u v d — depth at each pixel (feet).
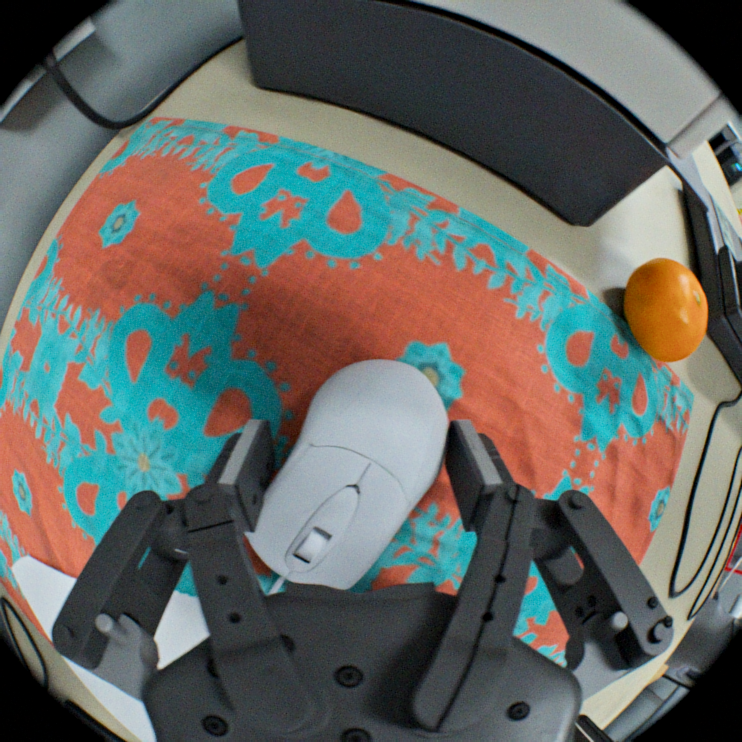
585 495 0.239
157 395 0.410
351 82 0.406
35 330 0.397
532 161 0.402
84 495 0.377
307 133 0.481
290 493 0.320
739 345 0.412
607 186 0.345
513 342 0.453
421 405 0.346
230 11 0.437
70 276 0.416
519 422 0.440
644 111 0.182
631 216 0.522
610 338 0.469
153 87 0.492
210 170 0.456
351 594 0.179
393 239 0.459
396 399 0.337
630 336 0.474
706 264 0.472
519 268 0.469
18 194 0.304
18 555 0.320
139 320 0.420
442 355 0.443
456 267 0.461
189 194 0.448
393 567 0.404
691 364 0.491
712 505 0.458
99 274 0.421
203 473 0.403
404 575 0.404
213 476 0.291
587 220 0.440
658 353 0.399
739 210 3.840
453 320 0.450
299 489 0.317
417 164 0.485
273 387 0.423
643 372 0.469
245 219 0.449
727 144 2.457
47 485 0.366
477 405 0.438
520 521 0.224
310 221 0.455
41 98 0.176
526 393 0.446
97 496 0.380
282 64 0.395
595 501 0.434
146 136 0.463
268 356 0.428
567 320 0.465
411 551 0.409
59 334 0.403
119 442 0.396
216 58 0.513
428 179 0.482
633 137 0.233
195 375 0.418
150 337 0.418
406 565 0.406
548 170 0.399
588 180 0.362
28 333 0.395
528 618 0.402
